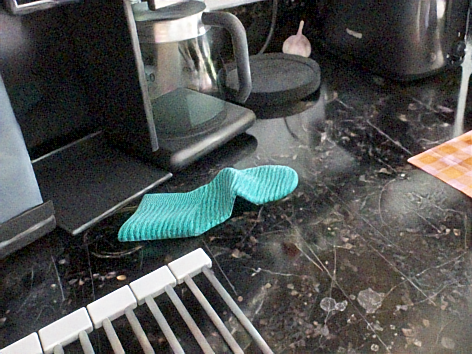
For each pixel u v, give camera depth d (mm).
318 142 685
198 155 637
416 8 790
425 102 776
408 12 795
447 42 841
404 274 463
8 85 592
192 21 606
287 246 503
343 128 717
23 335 433
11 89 595
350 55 927
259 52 991
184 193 579
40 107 625
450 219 528
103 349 414
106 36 586
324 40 997
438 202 554
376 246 497
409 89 822
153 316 438
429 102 775
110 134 682
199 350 405
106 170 628
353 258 484
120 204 564
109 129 664
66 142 657
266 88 818
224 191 572
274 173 610
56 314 449
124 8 544
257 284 461
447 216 533
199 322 428
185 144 631
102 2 565
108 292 466
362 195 572
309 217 542
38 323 443
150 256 504
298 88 801
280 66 903
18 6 435
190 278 464
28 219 513
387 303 435
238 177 580
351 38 912
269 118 758
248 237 519
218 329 415
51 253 519
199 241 518
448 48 847
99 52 609
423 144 665
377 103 783
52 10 611
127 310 437
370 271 468
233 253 499
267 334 413
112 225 551
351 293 446
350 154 652
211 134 655
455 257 480
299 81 836
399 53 826
